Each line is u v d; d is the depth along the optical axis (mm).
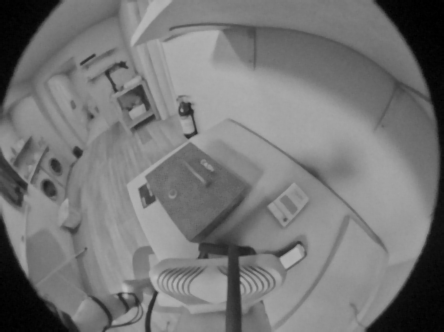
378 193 147
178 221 224
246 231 272
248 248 134
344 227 204
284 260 198
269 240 250
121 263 705
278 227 266
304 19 61
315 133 286
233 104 500
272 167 375
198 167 299
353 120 169
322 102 220
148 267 519
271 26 158
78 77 2022
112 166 1464
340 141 227
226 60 369
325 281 138
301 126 314
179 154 330
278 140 423
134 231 922
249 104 432
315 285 143
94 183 1299
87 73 1176
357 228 180
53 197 790
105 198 1145
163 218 306
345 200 272
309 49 160
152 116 2148
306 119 288
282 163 380
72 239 714
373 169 155
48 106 722
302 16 54
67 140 1474
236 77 393
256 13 84
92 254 687
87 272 517
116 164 1478
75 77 1909
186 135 968
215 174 283
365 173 182
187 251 251
